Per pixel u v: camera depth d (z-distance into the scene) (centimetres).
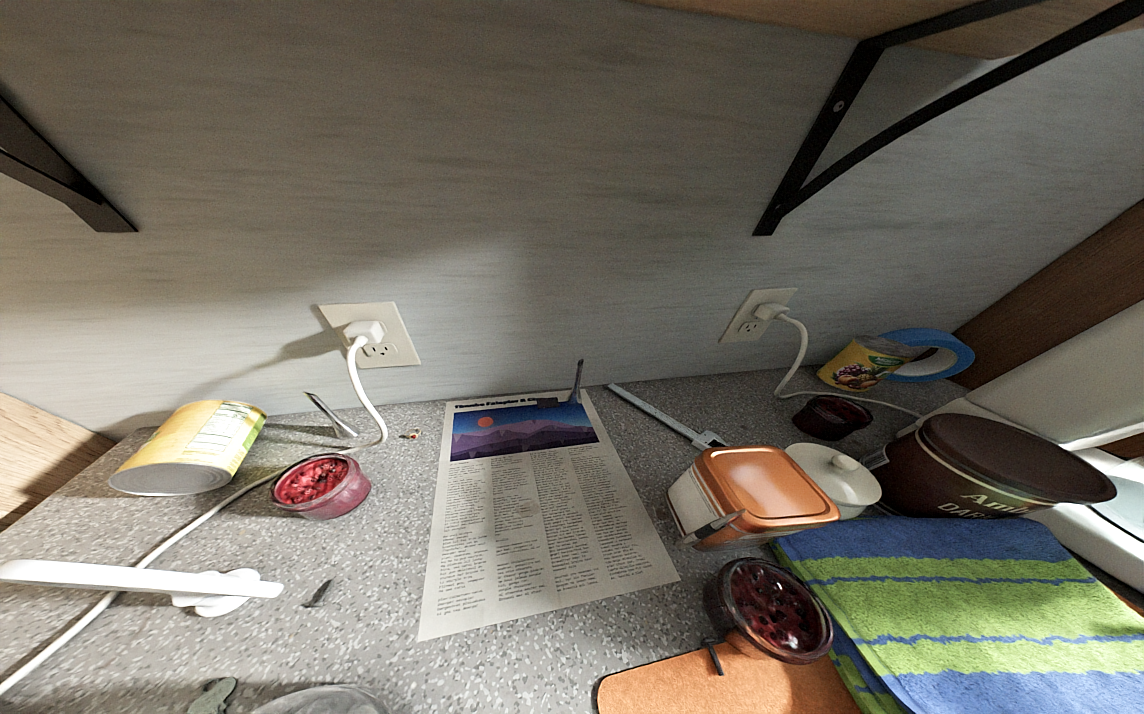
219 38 16.6
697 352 47.2
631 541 27.7
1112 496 21.8
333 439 36.7
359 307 30.1
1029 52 15.3
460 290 31.2
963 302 50.2
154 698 18.6
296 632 21.5
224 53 17.0
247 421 33.4
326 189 22.6
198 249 24.1
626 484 32.9
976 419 28.7
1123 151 33.1
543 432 39.0
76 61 16.3
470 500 30.6
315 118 19.6
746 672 20.5
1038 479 23.0
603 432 39.4
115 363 30.3
